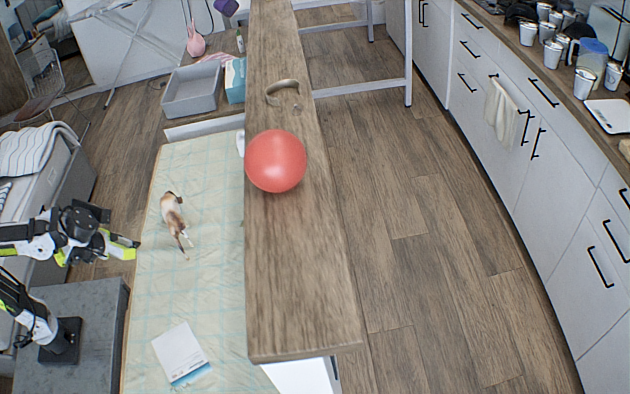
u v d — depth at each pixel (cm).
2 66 305.5
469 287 167.5
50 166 198.5
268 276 50.1
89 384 78.8
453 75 220.3
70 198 209.6
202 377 78.9
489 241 182.6
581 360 117.6
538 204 149.4
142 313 91.6
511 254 175.3
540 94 132.8
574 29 126.6
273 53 92.3
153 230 109.8
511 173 171.2
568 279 129.3
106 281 100.8
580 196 117.3
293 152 54.6
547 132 133.5
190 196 118.6
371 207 207.5
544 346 140.2
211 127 145.5
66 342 84.5
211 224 109.1
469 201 201.5
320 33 361.4
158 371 80.3
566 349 136.4
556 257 138.1
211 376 79.0
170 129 143.5
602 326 105.2
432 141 237.2
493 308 158.1
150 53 332.5
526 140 151.6
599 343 106.3
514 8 139.3
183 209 115.1
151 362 82.0
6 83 320.1
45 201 189.2
